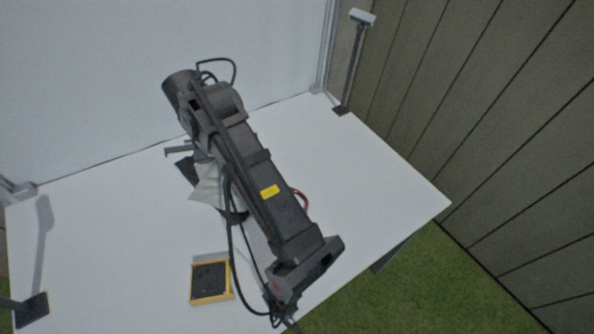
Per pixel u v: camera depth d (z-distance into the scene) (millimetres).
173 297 682
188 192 871
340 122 1142
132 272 710
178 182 891
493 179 1314
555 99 993
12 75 628
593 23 839
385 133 1794
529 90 1046
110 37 688
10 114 676
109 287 683
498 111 1168
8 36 582
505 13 1008
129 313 653
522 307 1489
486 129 1242
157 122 927
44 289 668
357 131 1117
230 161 317
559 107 993
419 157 1640
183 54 814
